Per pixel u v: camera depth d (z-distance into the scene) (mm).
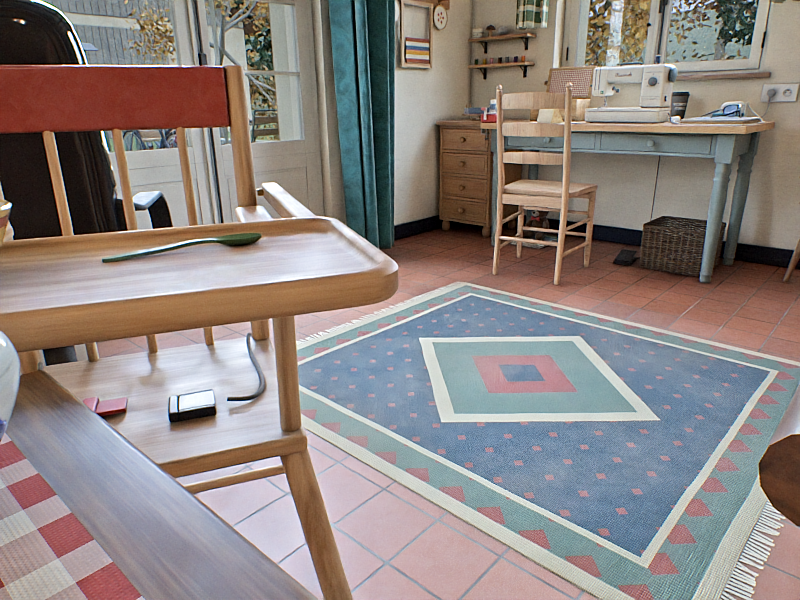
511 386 1850
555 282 2877
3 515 196
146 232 504
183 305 332
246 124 754
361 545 1202
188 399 637
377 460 1479
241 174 763
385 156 3207
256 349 793
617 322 2366
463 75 4049
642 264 3173
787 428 135
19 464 224
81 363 759
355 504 1326
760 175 3076
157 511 198
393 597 1075
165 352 789
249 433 591
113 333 324
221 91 731
